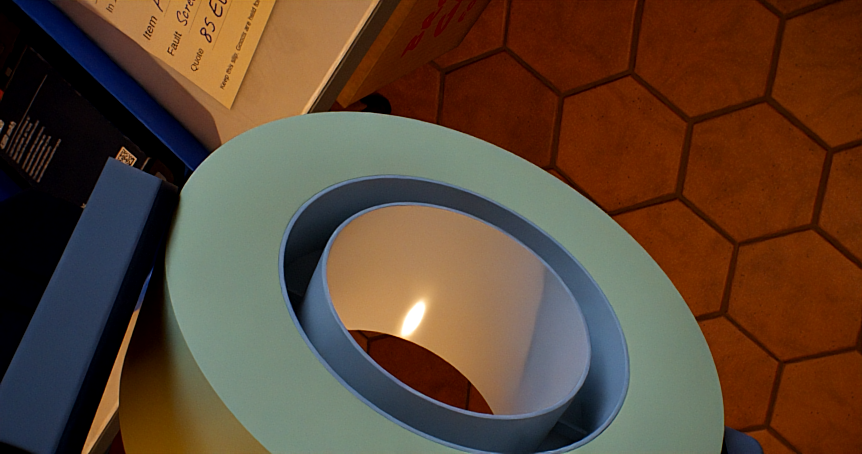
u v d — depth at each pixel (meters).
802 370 1.409
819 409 1.417
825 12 1.258
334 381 0.096
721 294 1.419
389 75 1.256
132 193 0.101
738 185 1.363
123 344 0.622
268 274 0.102
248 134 0.115
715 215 1.388
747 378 1.443
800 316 1.387
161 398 0.098
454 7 1.279
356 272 0.121
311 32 0.508
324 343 0.103
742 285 1.404
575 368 0.112
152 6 0.537
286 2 0.508
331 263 0.115
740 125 1.338
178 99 0.551
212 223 0.104
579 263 0.120
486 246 0.121
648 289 0.122
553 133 1.439
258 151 0.114
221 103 0.541
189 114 0.551
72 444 0.078
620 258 0.124
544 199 0.126
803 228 1.352
